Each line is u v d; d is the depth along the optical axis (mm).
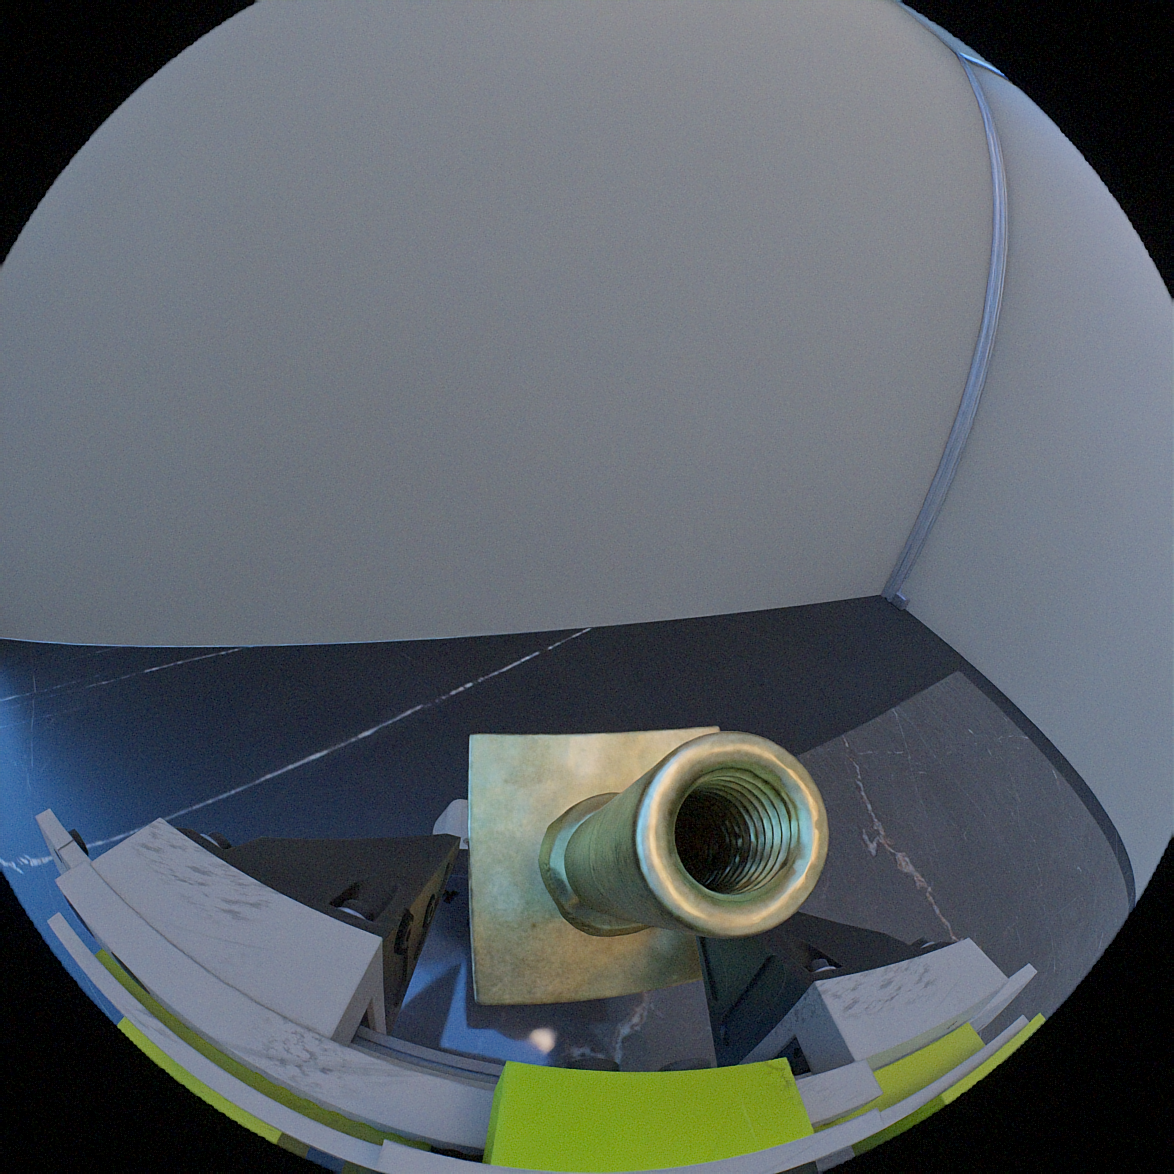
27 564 145
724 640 391
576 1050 110
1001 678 398
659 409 288
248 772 185
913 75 149
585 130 174
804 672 370
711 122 186
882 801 246
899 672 397
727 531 372
